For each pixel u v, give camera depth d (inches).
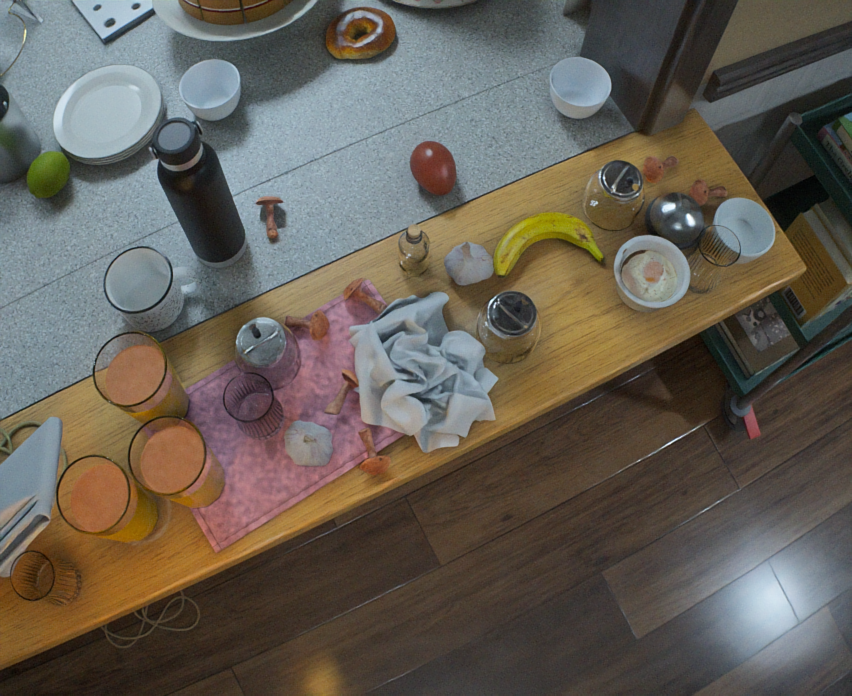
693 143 47.45
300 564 73.83
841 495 76.20
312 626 72.03
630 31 42.78
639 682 70.58
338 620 72.25
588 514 75.62
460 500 75.94
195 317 43.45
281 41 49.44
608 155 47.01
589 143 47.25
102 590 38.73
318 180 46.18
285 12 46.17
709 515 75.61
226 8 44.47
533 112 47.88
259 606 72.51
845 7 45.07
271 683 70.27
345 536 74.73
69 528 39.68
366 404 40.64
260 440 41.17
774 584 73.42
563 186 46.27
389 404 40.02
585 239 44.33
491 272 43.31
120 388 37.23
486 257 43.01
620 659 71.28
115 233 45.03
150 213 45.44
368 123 47.45
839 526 75.19
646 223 45.22
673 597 73.11
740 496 76.20
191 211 38.52
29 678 69.48
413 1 49.83
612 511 75.72
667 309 43.95
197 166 36.40
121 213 45.44
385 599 72.94
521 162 46.73
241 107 47.78
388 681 70.55
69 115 46.43
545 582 73.57
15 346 42.79
